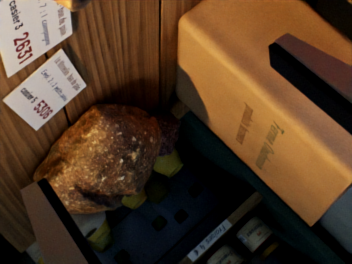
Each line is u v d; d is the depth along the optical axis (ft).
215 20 2.462
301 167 2.497
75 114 2.415
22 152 2.322
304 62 0.455
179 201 6.396
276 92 2.352
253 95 2.388
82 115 2.431
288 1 2.498
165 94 2.991
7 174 2.367
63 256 0.385
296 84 0.468
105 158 2.396
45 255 0.388
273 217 5.479
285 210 5.287
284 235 5.575
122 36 2.223
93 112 2.408
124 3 2.060
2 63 1.802
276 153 2.596
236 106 2.592
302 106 2.337
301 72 0.452
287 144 2.454
